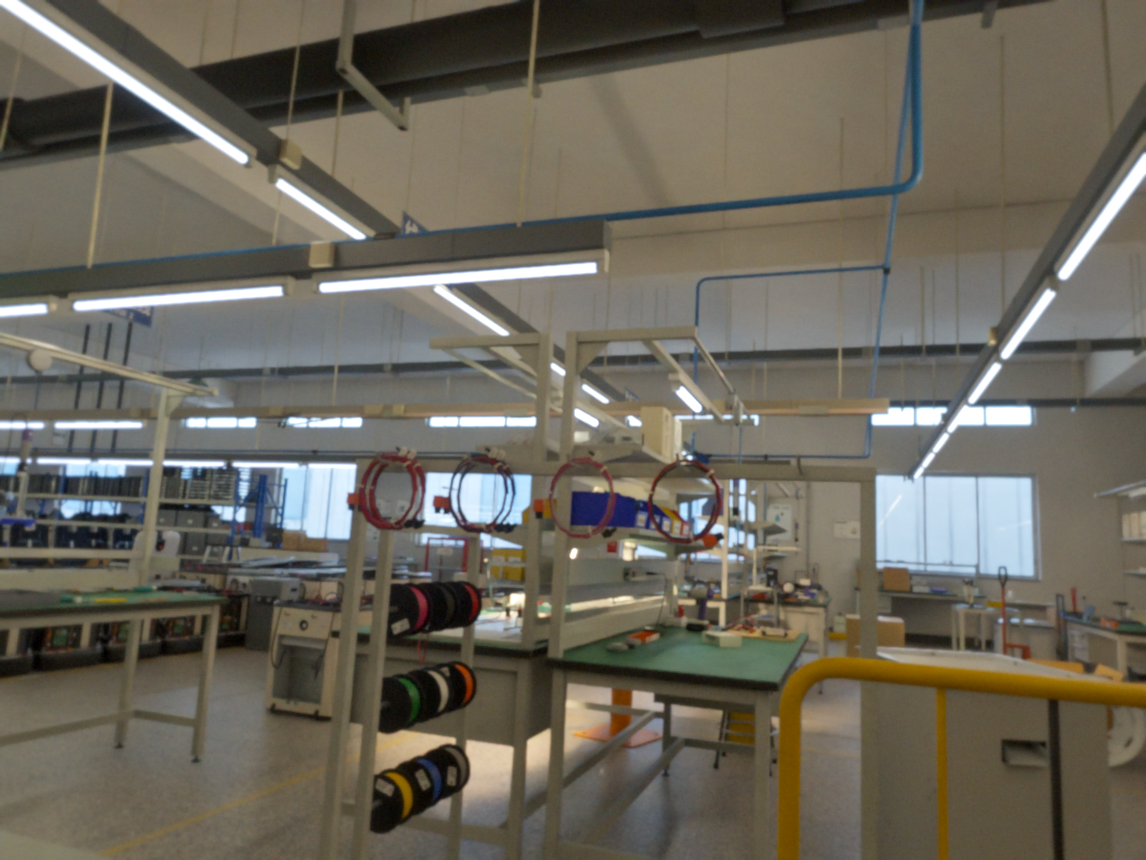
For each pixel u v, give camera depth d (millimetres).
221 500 13678
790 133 6123
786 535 13140
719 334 11727
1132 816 3815
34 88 4968
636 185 7127
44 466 19235
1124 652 5644
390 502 15798
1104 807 2310
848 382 13196
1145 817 3810
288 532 13076
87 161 7240
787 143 6272
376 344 13445
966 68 5216
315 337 13195
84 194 7968
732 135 6198
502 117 6118
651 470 1679
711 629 3934
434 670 2320
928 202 7149
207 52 5491
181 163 5879
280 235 7189
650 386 14352
